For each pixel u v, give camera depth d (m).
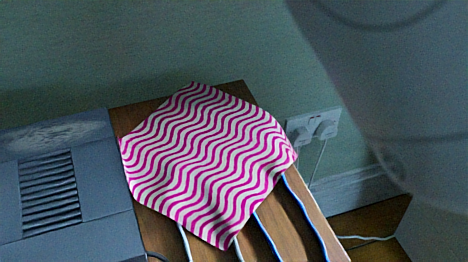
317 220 0.646
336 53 0.113
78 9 0.743
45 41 0.763
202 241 0.623
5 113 0.835
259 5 0.854
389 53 0.099
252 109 0.798
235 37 0.888
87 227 0.570
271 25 0.896
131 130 0.764
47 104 0.852
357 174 1.379
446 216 1.177
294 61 0.985
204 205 0.659
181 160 0.716
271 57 0.955
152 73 0.882
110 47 0.812
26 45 0.757
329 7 0.104
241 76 0.964
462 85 0.094
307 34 0.123
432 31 0.091
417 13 0.090
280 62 0.973
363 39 0.102
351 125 1.219
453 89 0.095
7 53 0.755
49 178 0.622
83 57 0.808
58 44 0.774
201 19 0.834
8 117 0.843
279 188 0.684
